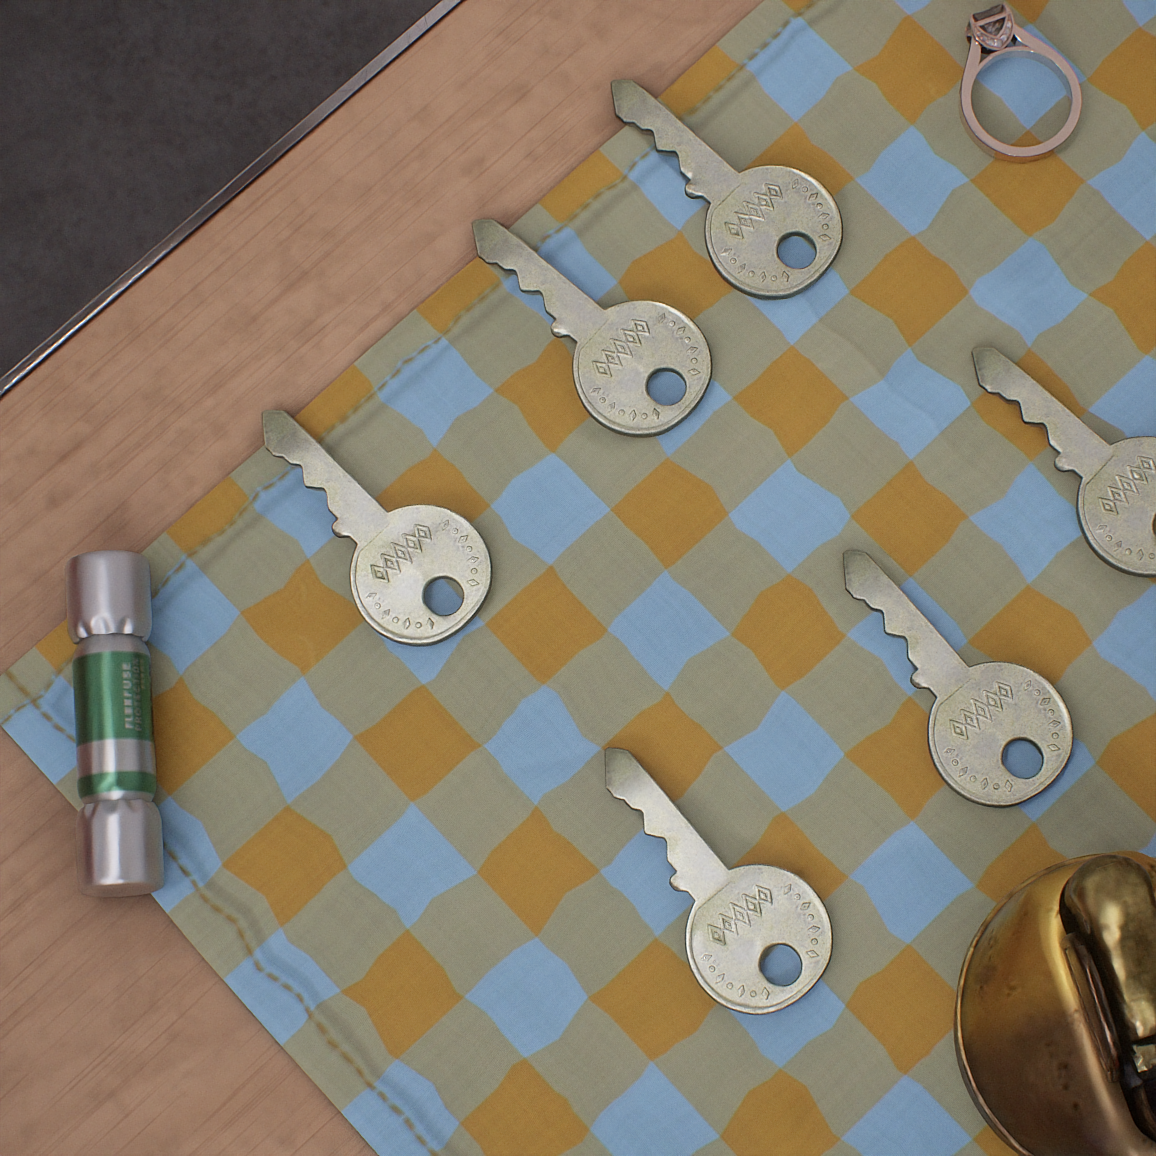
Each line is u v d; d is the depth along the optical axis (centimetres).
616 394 44.5
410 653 43.7
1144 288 45.2
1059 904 40.1
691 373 44.6
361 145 46.1
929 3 46.5
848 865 42.8
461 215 45.7
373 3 128.9
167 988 42.5
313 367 45.1
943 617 43.8
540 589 44.0
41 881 43.0
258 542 44.2
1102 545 43.7
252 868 42.9
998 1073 39.6
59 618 44.0
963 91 45.6
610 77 46.3
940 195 45.6
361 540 43.9
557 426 44.7
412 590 43.7
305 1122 42.0
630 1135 41.8
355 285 45.4
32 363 45.2
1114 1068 37.9
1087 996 38.1
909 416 44.6
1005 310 45.1
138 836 41.8
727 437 44.6
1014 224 45.5
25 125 127.5
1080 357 44.9
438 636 43.5
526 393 44.8
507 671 43.7
